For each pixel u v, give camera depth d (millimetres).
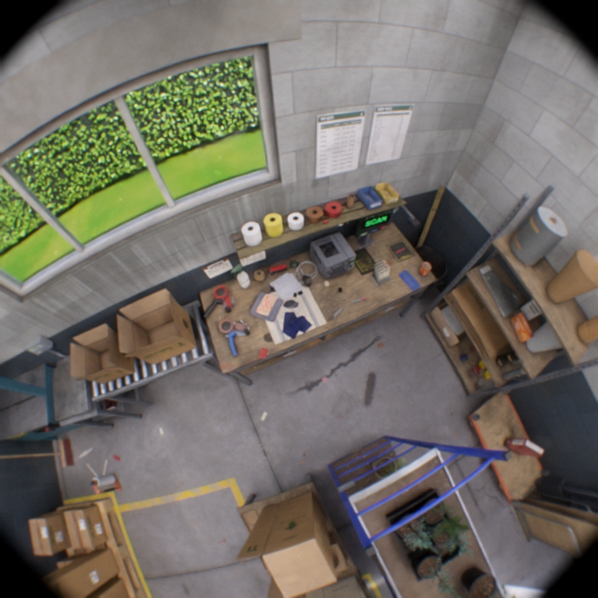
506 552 1413
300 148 1265
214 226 1503
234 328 1823
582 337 1049
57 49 405
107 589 1114
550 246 1129
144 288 1662
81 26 392
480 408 2026
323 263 1872
